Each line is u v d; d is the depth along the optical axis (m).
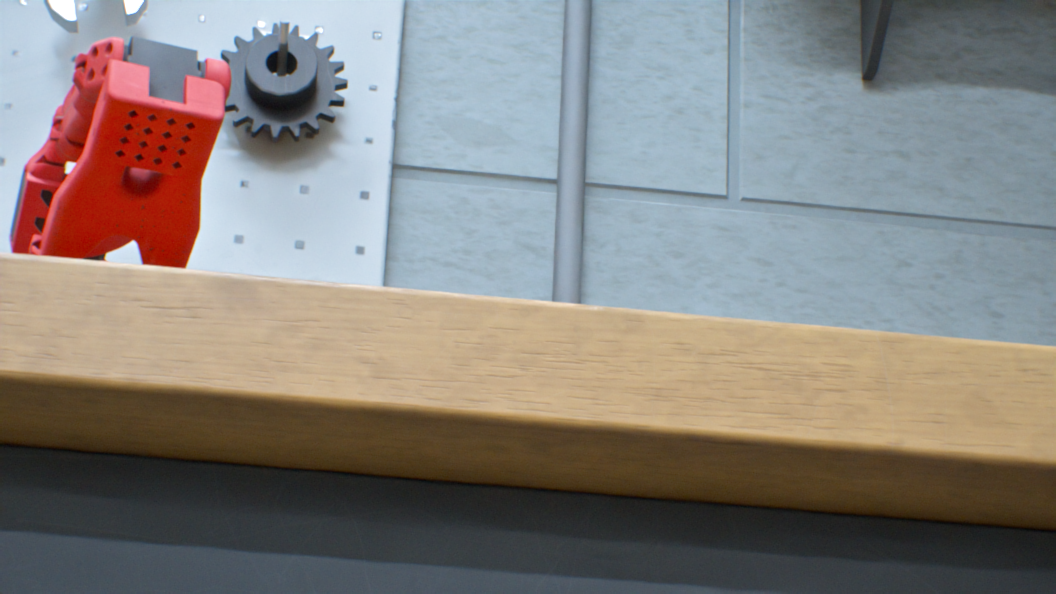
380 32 1.515
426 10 1.548
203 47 1.495
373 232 1.458
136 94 0.966
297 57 1.452
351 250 1.451
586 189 1.512
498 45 1.544
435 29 1.543
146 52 0.995
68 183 1.000
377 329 0.685
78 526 0.708
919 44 1.584
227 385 0.673
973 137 1.560
